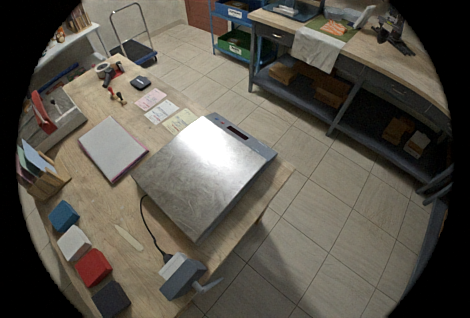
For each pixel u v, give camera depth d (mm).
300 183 1686
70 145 844
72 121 856
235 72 2523
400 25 1232
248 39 2662
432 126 1767
